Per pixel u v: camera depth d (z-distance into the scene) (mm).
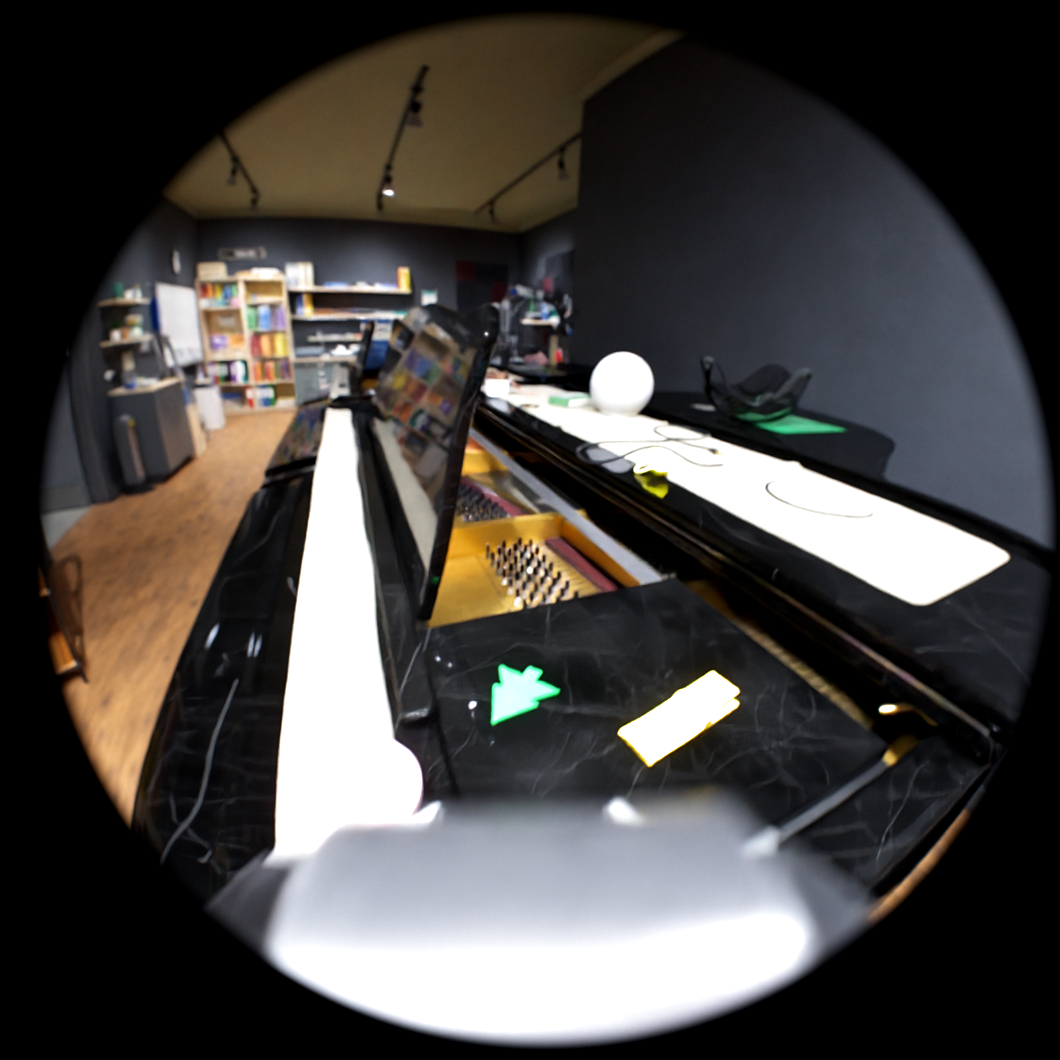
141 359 3717
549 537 739
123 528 2652
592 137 2649
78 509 2888
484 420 1400
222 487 3431
